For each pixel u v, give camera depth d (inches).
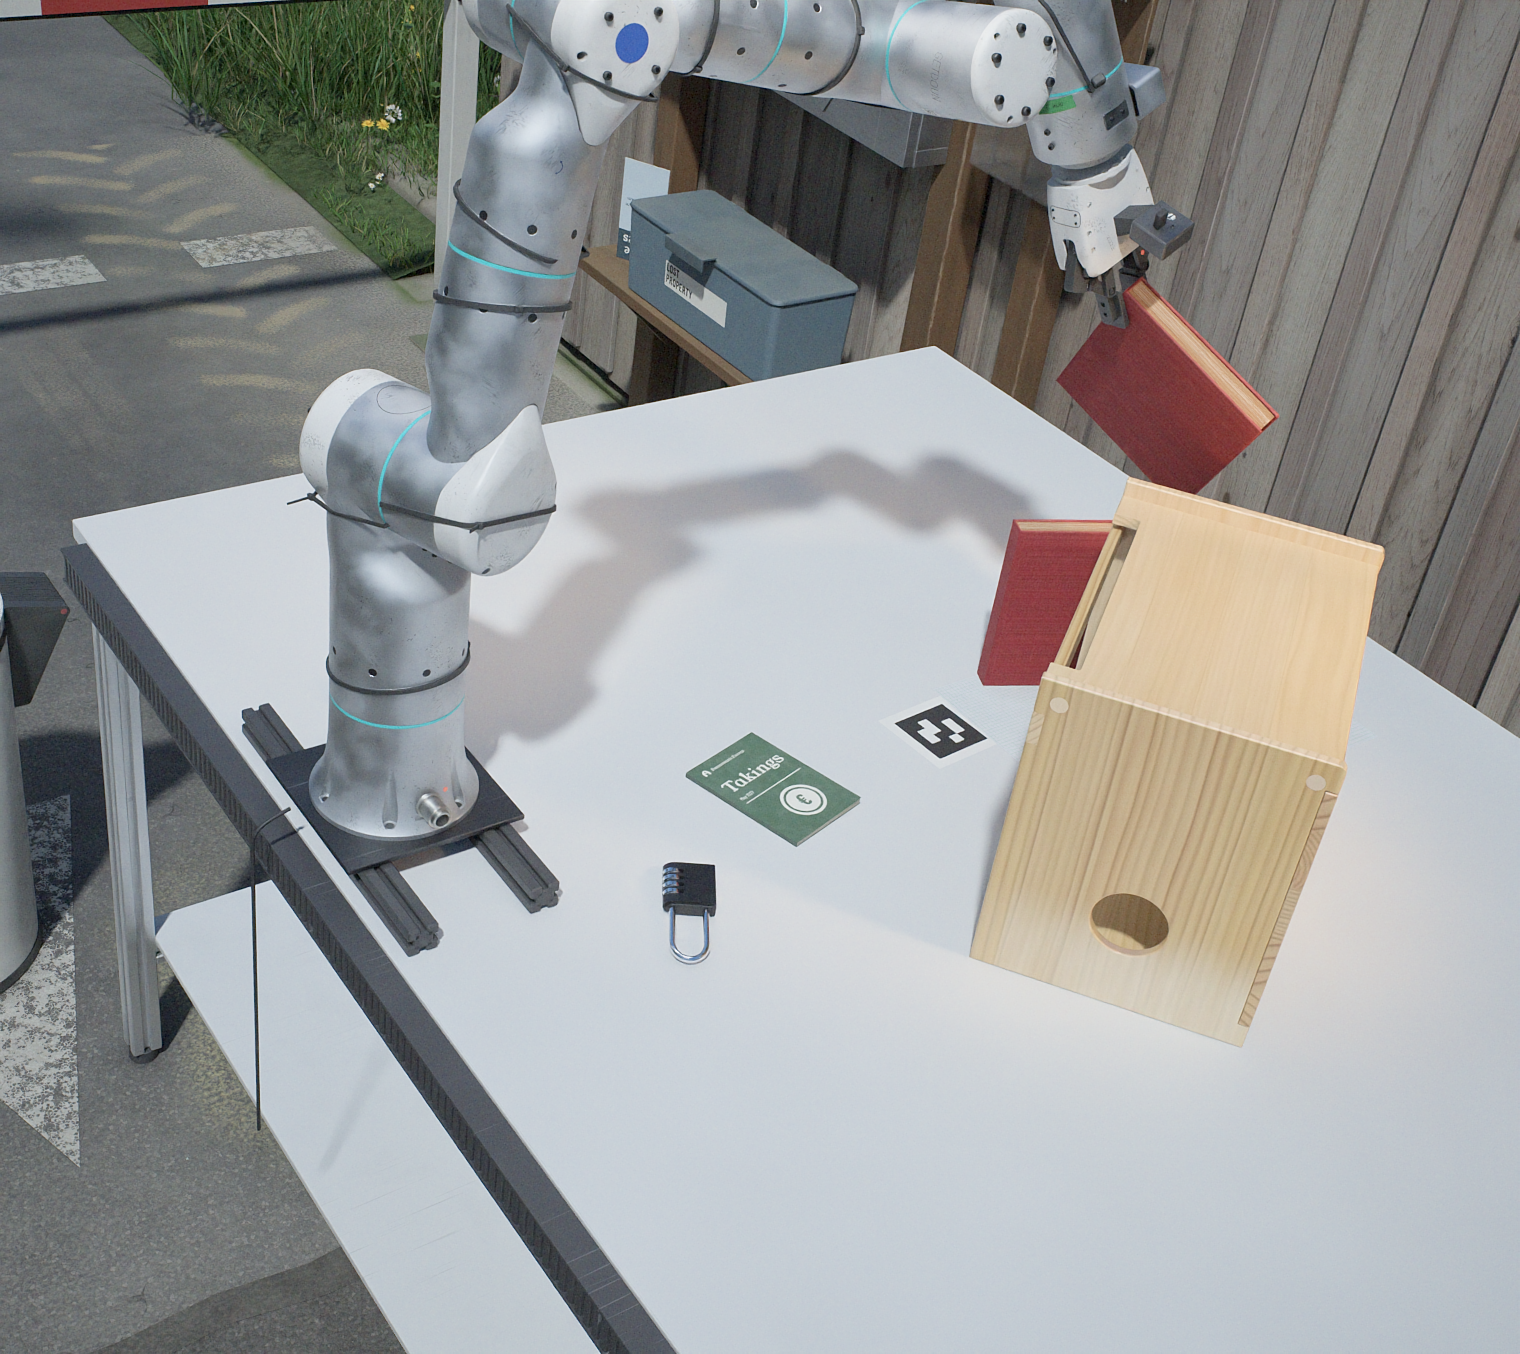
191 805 125.96
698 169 158.14
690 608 89.57
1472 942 76.97
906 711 85.01
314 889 71.28
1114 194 72.50
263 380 174.03
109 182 205.36
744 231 144.18
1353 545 75.63
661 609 89.20
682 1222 60.87
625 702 82.96
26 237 191.93
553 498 65.38
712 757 80.18
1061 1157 65.05
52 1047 107.90
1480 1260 63.69
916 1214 62.30
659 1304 58.28
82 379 170.04
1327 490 114.20
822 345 140.06
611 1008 68.07
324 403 65.01
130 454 160.74
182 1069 107.83
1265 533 76.61
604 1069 65.70
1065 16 67.16
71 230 194.54
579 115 58.68
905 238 140.22
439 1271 88.30
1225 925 67.85
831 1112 65.40
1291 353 113.97
